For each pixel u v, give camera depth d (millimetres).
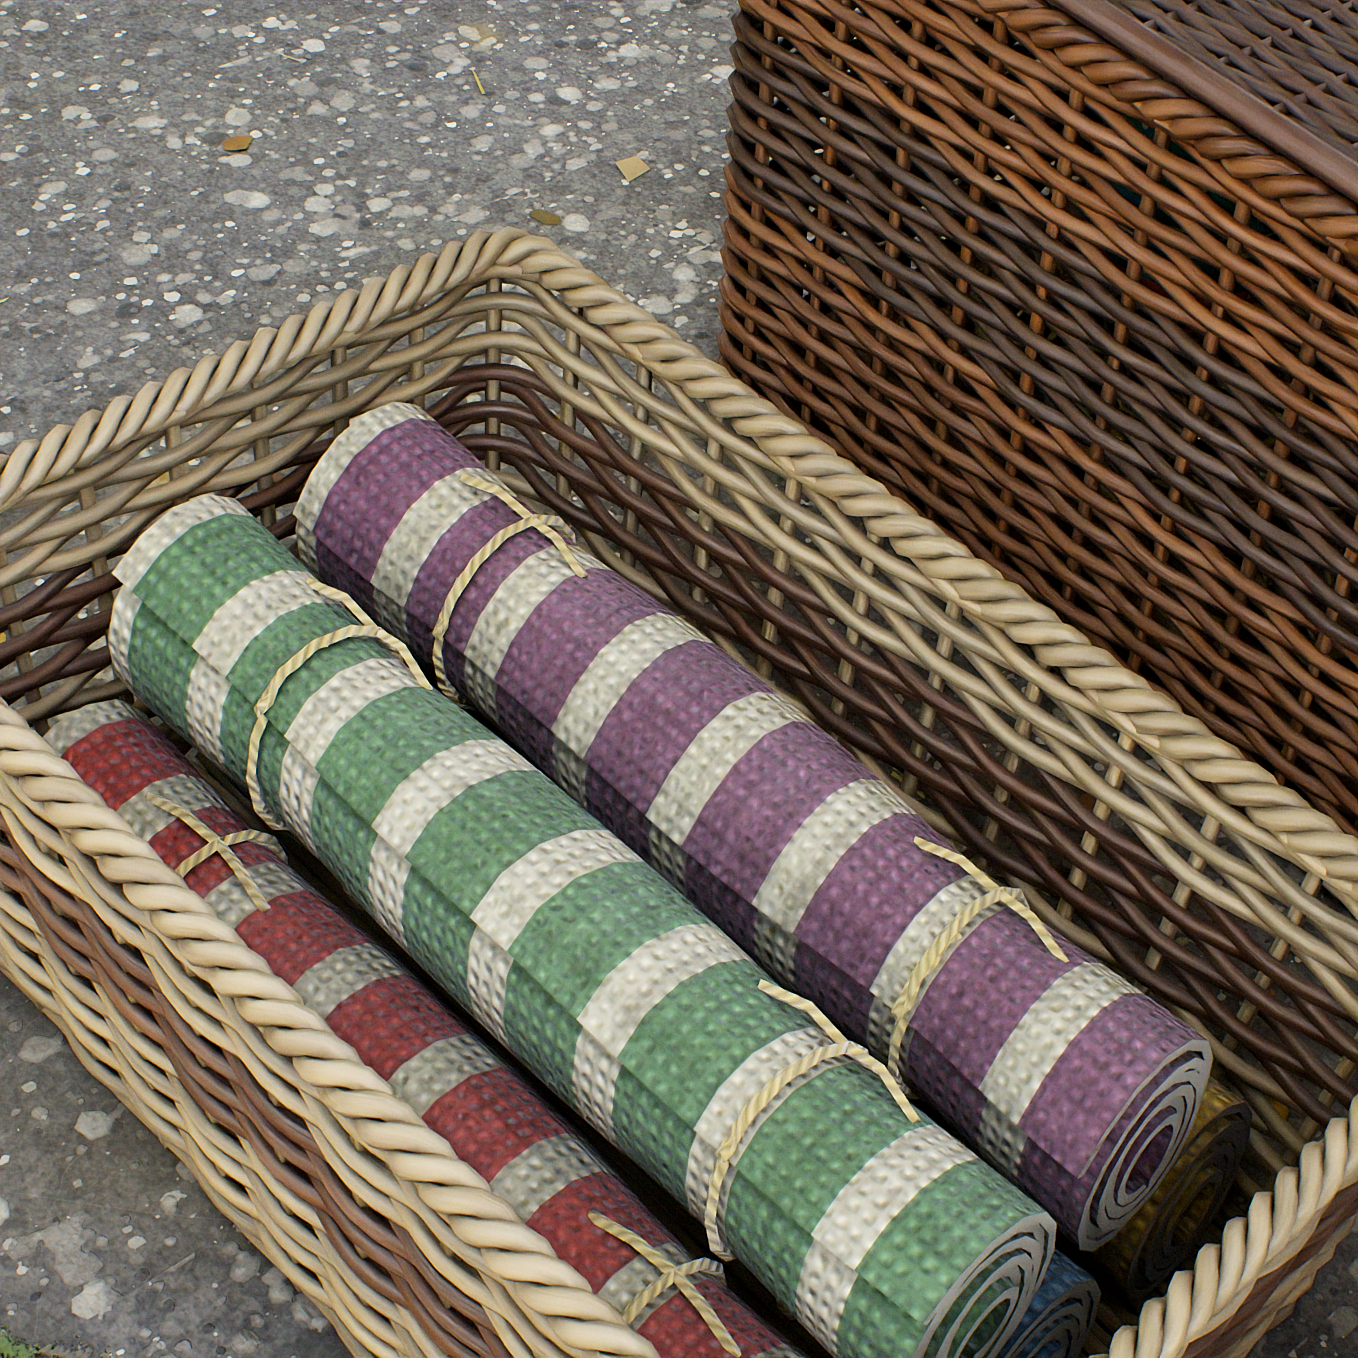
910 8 905
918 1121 668
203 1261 754
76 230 1094
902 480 1000
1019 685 973
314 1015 658
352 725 740
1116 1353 618
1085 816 804
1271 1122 784
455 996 727
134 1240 756
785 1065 672
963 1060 705
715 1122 669
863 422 1005
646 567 907
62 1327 733
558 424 914
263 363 847
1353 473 835
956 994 710
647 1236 699
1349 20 865
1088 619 951
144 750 794
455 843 714
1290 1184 659
